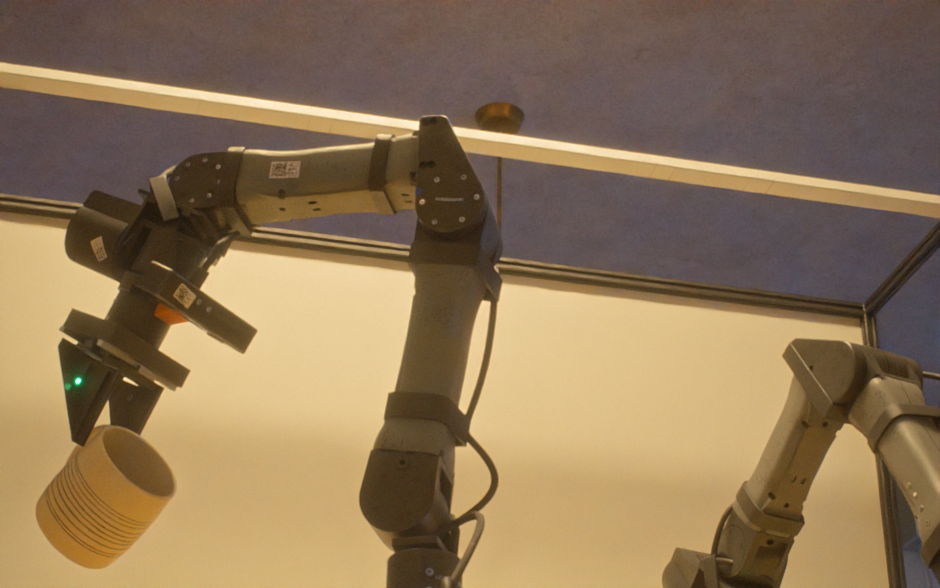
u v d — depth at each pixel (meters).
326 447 2.442
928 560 1.500
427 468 1.350
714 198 3.974
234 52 3.496
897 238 4.125
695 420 2.603
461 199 1.445
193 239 1.512
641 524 2.499
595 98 3.624
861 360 1.648
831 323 2.745
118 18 3.401
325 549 2.370
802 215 4.036
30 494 2.310
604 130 3.730
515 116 3.648
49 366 2.402
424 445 1.357
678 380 2.629
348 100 3.642
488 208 1.455
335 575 2.355
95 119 3.719
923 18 3.367
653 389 2.611
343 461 2.438
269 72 3.556
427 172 1.467
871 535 2.579
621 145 3.782
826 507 2.584
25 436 2.346
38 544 2.280
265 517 2.371
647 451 2.558
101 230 1.529
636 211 4.030
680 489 2.541
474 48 3.473
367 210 1.532
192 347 2.467
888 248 4.168
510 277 2.646
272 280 2.548
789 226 4.081
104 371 1.473
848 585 2.531
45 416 2.366
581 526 2.476
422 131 1.488
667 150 3.797
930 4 3.328
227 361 2.469
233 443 2.412
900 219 4.046
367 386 2.502
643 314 2.670
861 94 3.598
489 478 2.478
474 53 3.488
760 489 1.769
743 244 4.160
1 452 2.328
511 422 2.529
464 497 2.455
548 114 3.679
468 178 1.454
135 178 3.930
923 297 4.387
